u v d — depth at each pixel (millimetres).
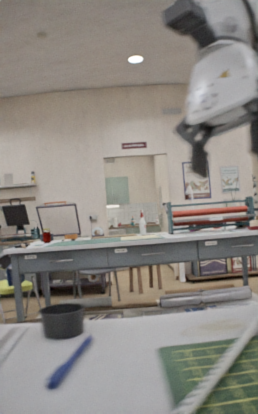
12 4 3187
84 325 494
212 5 459
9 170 5757
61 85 5529
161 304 3204
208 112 422
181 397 280
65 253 2586
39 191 5769
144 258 2604
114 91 5828
